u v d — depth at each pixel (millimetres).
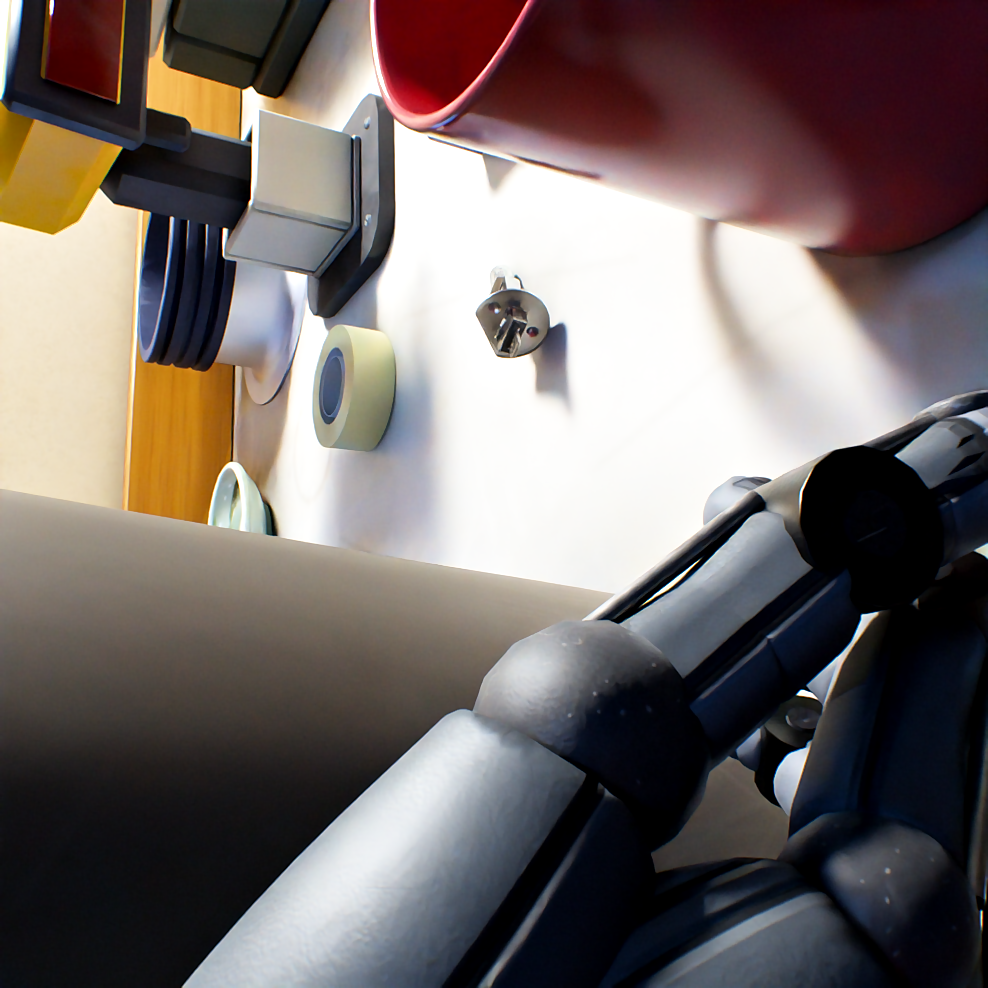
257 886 106
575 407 273
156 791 105
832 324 191
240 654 126
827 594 73
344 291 447
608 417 258
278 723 120
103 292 640
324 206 418
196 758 110
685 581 77
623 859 60
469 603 171
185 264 501
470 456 329
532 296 280
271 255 447
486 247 331
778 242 206
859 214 161
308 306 515
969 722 82
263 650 129
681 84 127
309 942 56
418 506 365
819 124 138
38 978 90
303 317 522
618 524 250
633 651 68
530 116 130
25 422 598
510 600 182
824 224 165
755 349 210
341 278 444
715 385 221
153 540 143
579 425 270
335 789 119
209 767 111
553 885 57
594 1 114
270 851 109
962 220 165
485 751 63
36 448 598
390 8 166
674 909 61
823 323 193
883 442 87
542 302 281
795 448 197
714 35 122
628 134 135
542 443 287
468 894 56
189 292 506
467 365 337
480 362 328
